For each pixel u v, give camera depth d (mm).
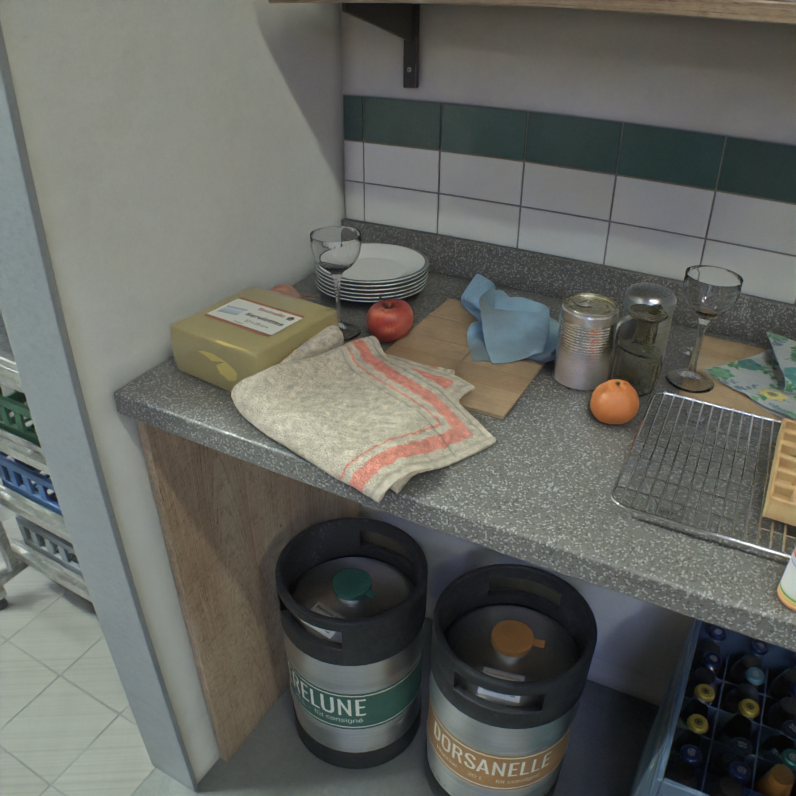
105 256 864
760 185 965
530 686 1063
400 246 1253
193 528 1134
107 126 811
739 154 960
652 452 785
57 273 806
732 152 964
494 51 1064
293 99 1108
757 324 1050
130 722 1497
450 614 1273
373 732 1348
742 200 987
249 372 882
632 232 1090
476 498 745
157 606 1132
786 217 968
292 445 794
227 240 1063
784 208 964
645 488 758
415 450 777
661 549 676
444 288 1227
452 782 1276
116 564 1029
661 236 1071
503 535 709
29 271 794
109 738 1460
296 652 1281
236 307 982
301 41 1084
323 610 1287
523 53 1045
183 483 1084
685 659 1081
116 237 871
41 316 824
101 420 929
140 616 1084
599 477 775
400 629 1225
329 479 795
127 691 1265
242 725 1444
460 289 1224
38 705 1522
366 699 1289
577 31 993
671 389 940
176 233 964
